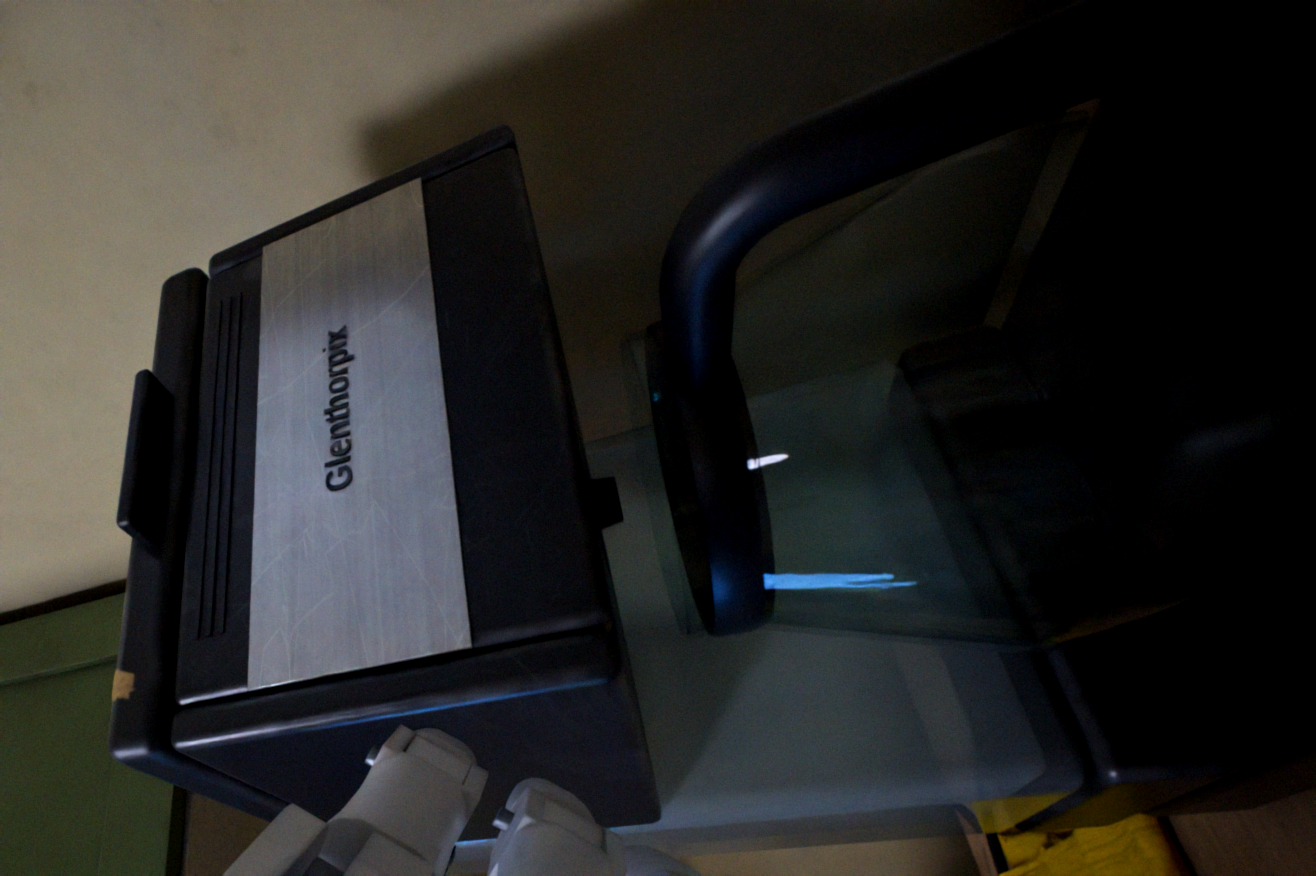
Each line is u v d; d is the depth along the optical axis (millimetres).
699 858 661
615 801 249
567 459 177
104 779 579
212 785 225
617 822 279
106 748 591
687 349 189
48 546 623
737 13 293
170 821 528
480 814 264
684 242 166
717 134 333
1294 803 266
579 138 335
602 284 402
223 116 326
